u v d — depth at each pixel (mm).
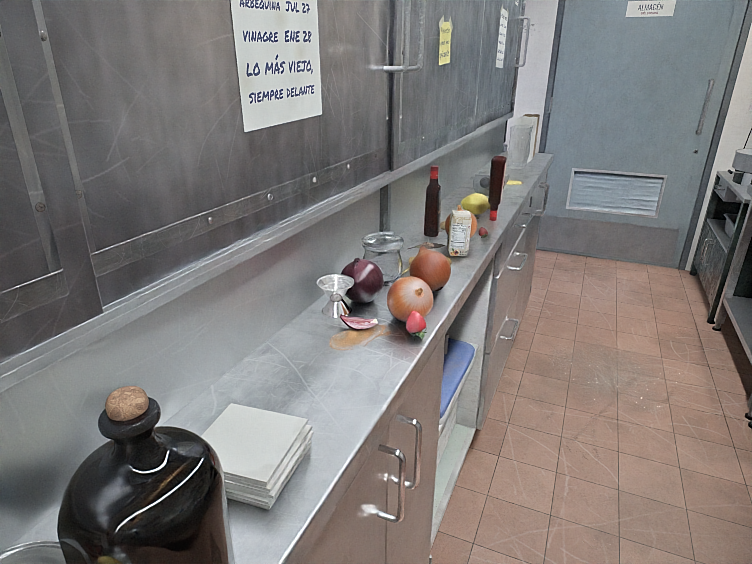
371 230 1150
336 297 886
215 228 645
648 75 3212
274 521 500
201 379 686
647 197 3482
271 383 713
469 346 1598
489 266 1565
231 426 573
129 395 332
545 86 3463
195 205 606
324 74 828
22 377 430
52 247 438
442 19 1291
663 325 2787
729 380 2308
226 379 721
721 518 1607
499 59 2069
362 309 928
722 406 2132
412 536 1042
